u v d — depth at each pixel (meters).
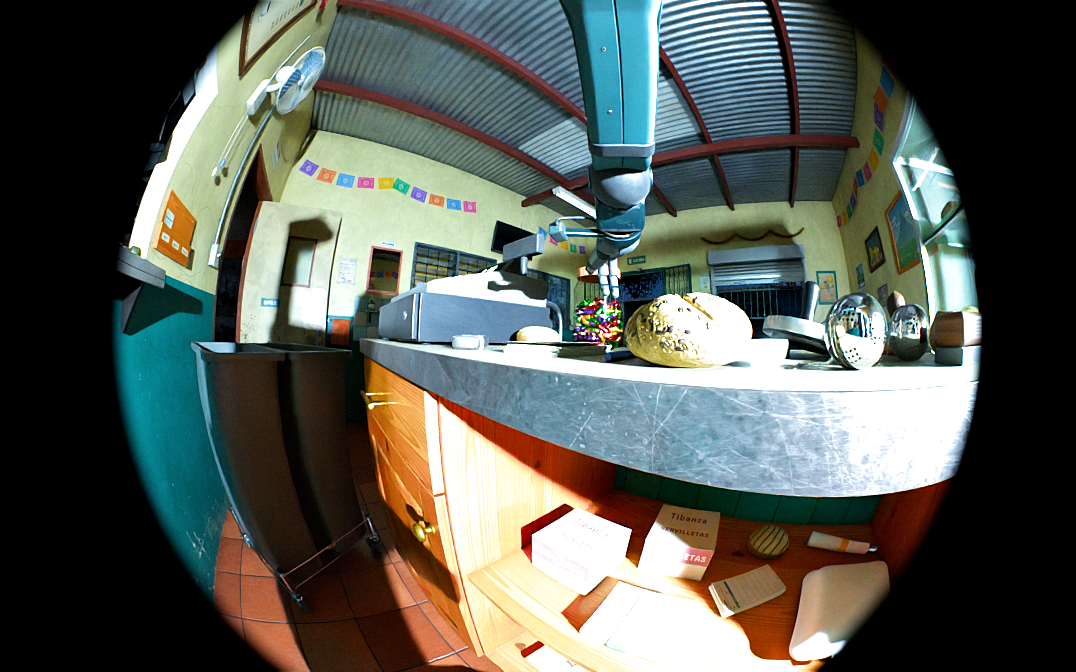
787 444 0.065
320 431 0.601
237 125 0.324
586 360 0.237
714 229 3.423
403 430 0.395
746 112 1.402
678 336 0.147
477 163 3.003
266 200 1.231
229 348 0.493
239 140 0.411
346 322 2.144
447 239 3.050
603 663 0.136
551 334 0.558
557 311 1.923
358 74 1.145
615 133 0.195
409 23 0.800
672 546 0.308
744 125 1.583
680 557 0.295
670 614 0.193
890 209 0.623
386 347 0.426
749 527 0.361
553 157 2.853
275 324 1.435
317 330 1.711
